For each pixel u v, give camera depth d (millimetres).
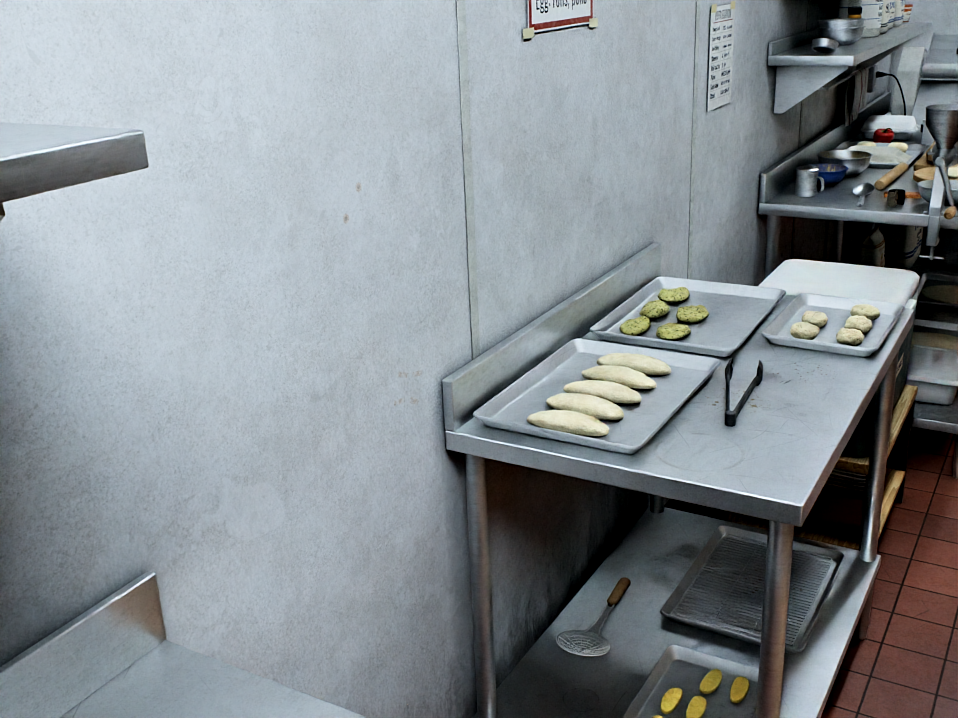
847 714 2456
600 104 2303
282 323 1471
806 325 2248
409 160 1687
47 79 1087
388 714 1884
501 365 2015
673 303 2539
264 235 1412
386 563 1804
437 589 1976
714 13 2859
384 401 1725
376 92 1584
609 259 2475
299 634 1613
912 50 4893
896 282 3021
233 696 1225
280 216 1435
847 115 4387
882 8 3947
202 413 1358
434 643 1996
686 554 2698
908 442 3298
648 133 2576
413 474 1839
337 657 1714
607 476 1753
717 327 2361
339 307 1581
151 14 1192
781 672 1745
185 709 1207
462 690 2129
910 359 3736
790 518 1606
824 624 2392
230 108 1322
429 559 1933
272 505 1510
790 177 3766
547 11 2017
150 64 1201
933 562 3044
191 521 1369
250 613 1502
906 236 5040
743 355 2192
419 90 1683
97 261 1176
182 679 1259
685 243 2941
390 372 1728
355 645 1756
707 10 2820
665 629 2401
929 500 3385
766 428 1850
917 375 3584
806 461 1724
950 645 2681
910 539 3168
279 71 1391
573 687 2223
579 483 2515
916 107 4839
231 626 1470
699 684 2213
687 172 2869
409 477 1829
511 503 2202
